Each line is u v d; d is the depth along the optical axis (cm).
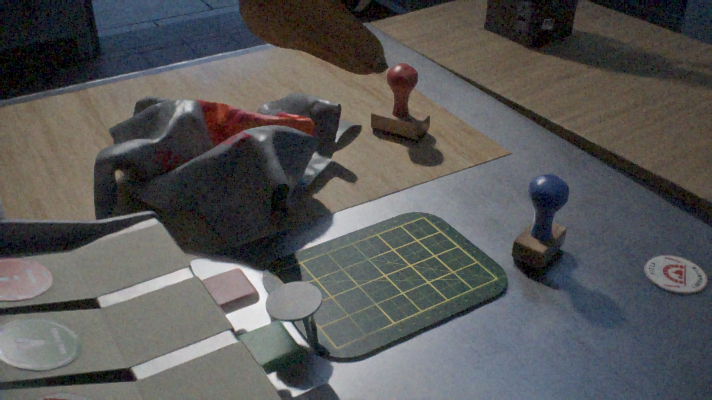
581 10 122.1
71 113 86.0
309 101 77.3
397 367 54.6
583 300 60.9
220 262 64.3
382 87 92.6
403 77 78.2
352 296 60.5
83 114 85.8
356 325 57.8
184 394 40.8
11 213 69.7
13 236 49.6
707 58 106.7
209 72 95.5
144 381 41.5
